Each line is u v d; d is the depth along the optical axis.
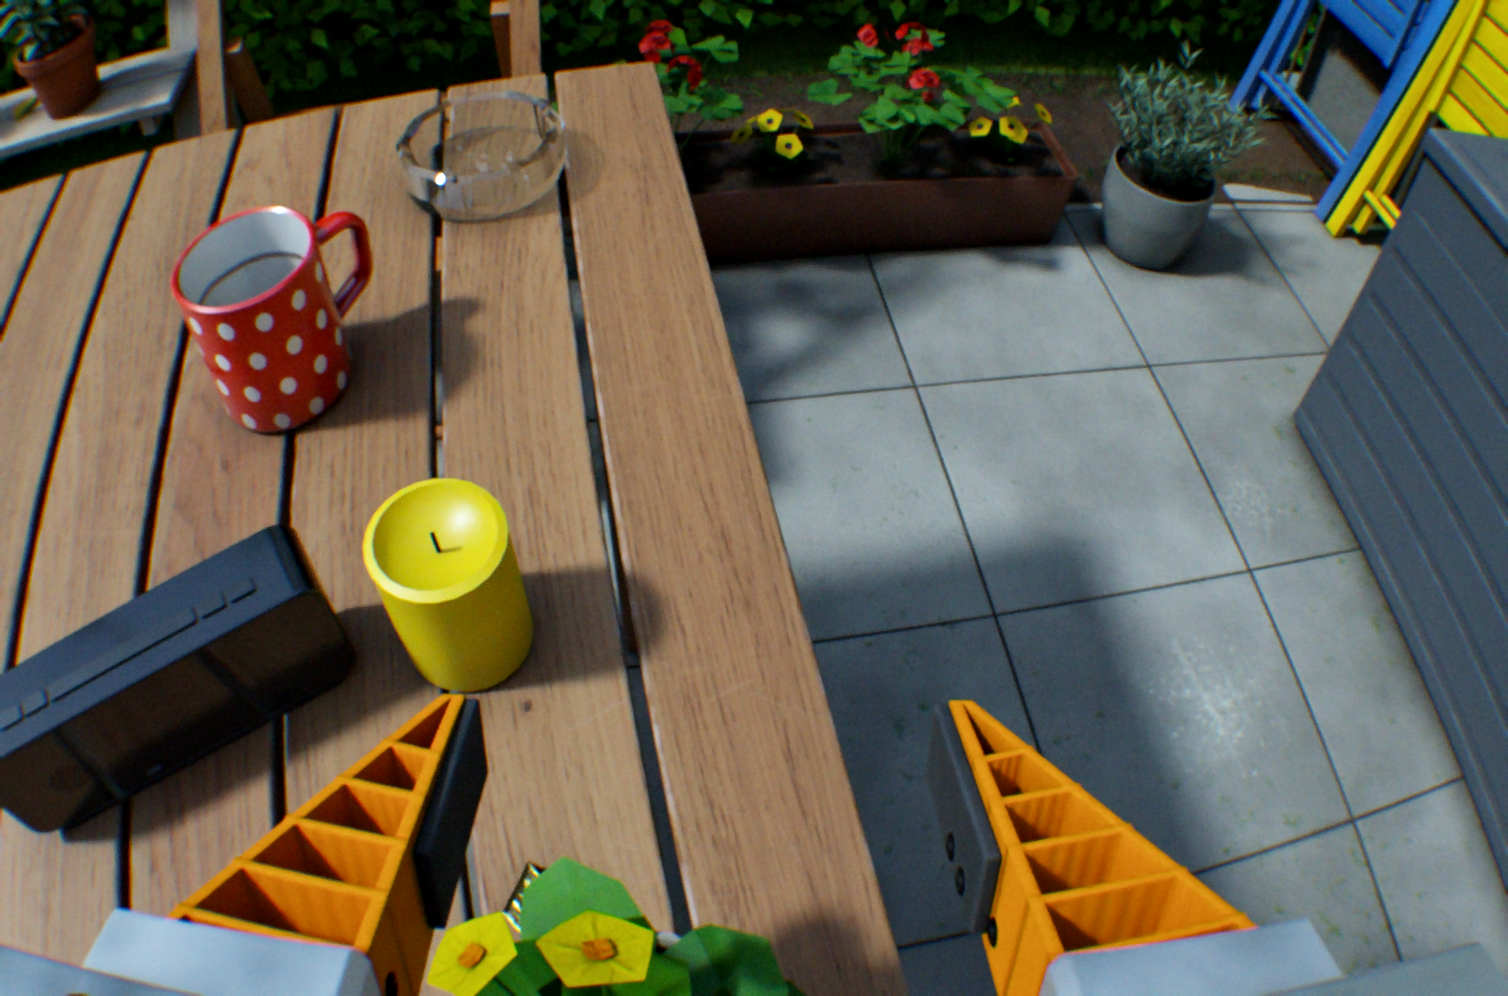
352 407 0.548
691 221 0.654
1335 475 1.484
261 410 0.515
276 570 0.397
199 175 0.678
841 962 0.391
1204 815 1.197
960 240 1.781
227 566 0.396
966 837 0.118
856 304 1.697
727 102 1.474
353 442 0.534
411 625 0.407
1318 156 2.133
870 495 1.467
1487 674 1.159
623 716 0.452
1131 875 0.109
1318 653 1.343
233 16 1.708
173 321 0.584
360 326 0.586
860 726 1.256
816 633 1.331
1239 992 0.081
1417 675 1.325
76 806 0.379
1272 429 1.595
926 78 1.509
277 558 0.400
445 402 0.554
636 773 0.436
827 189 1.632
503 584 0.414
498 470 0.528
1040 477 1.505
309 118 0.721
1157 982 0.083
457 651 0.422
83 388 0.548
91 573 0.471
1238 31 2.189
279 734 0.441
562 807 0.424
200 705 0.394
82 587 0.466
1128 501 1.488
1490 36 1.446
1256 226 1.929
